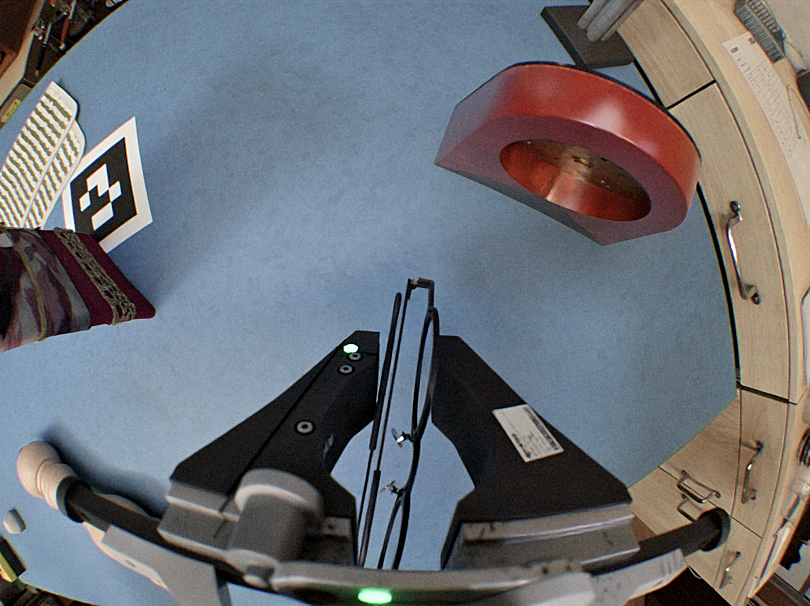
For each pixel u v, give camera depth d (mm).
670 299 209
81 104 186
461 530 60
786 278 207
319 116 196
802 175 191
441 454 209
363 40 193
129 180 193
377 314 203
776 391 245
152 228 196
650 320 209
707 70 201
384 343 204
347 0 190
